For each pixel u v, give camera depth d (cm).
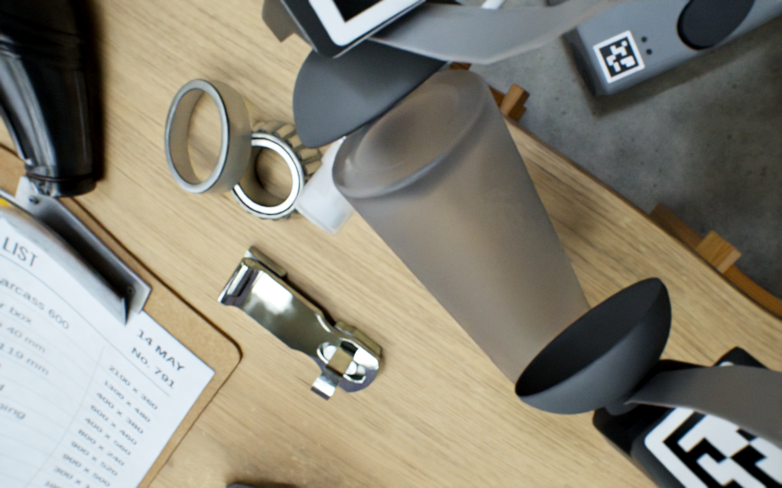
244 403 24.6
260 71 17.2
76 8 17.2
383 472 24.1
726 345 16.8
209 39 17.1
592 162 80.9
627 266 16.7
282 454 25.5
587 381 7.4
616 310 10.4
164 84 18.3
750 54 68.0
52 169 18.3
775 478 5.4
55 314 25.5
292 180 18.6
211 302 22.3
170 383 24.9
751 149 72.8
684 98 72.6
